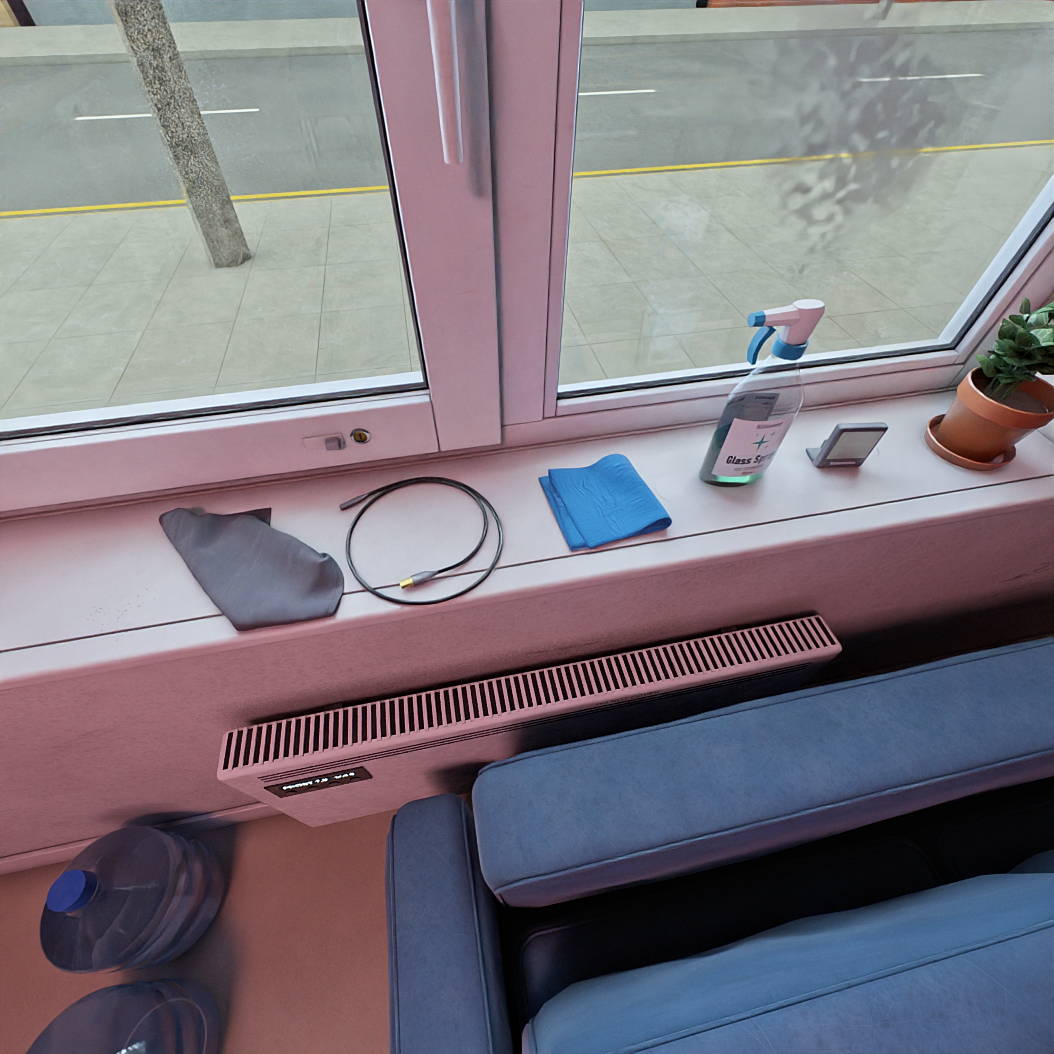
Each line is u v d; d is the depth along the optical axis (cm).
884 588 92.1
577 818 57.1
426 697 78.2
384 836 119.3
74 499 63.8
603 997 52.0
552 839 55.8
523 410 69.8
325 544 63.6
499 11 39.3
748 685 87.9
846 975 44.3
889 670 134.9
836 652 83.8
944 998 41.8
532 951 75.1
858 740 62.4
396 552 62.8
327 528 65.3
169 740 80.7
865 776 59.9
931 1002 41.7
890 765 60.6
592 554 62.7
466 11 37.5
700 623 87.5
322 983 103.0
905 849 83.7
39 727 69.2
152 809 104.4
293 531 65.0
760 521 66.0
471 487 69.9
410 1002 59.2
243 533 63.2
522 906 79.2
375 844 118.3
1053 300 73.0
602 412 73.3
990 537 84.3
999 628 128.4
